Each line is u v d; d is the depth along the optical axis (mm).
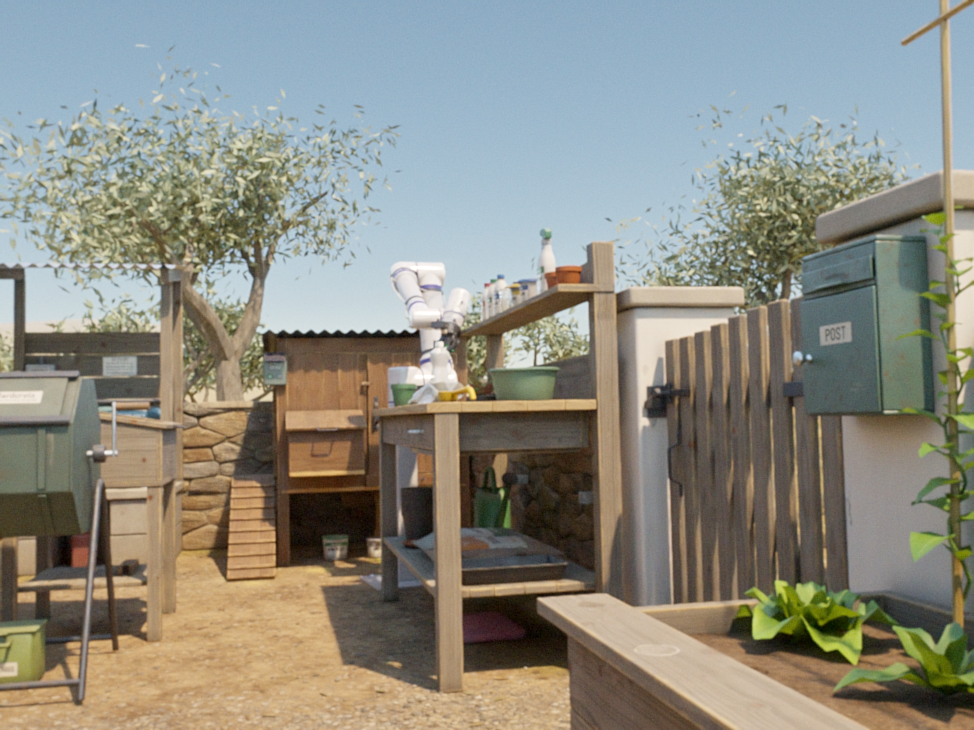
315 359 5562
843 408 1749
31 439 2929
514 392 3078
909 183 1695
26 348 6056
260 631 3790
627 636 1357
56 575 3882
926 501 1557
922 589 1707
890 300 1664
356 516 6470
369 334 5590
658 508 3020
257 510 5457
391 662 3238
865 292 1681
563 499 4029
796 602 1586
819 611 1545
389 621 3919
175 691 2965
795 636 1546
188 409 6277
